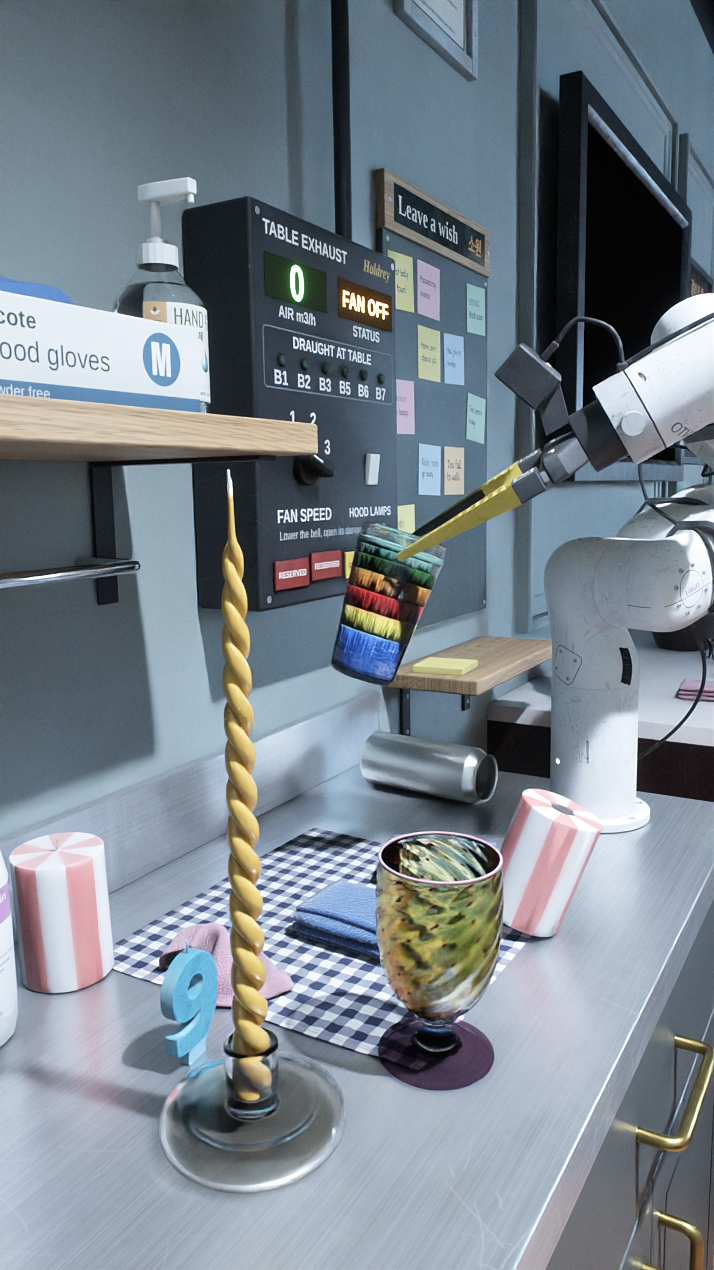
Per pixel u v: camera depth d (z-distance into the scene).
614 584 0.944
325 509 1.026
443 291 1.415
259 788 1.066
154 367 0.646
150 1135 0.541
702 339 0.729
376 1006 0.669
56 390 0.579
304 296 0.965
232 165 0.984
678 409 0.738
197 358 0.681
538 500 1.877
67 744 0.834
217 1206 0.486
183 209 0.923
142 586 0.905
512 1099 0.567
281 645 1.117
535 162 1.673
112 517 0.857
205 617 0.990
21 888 0.686
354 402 1.066
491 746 1.705
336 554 1.045
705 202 3.147
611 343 2.014
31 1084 0.589
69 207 0.799
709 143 3.146
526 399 0.763
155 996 0.690
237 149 0.990
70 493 0.819
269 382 0.922
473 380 1.532
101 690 0.866
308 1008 0.668
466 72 1.438
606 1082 0.583
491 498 0.759
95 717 0.861
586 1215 0.594
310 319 0.978
